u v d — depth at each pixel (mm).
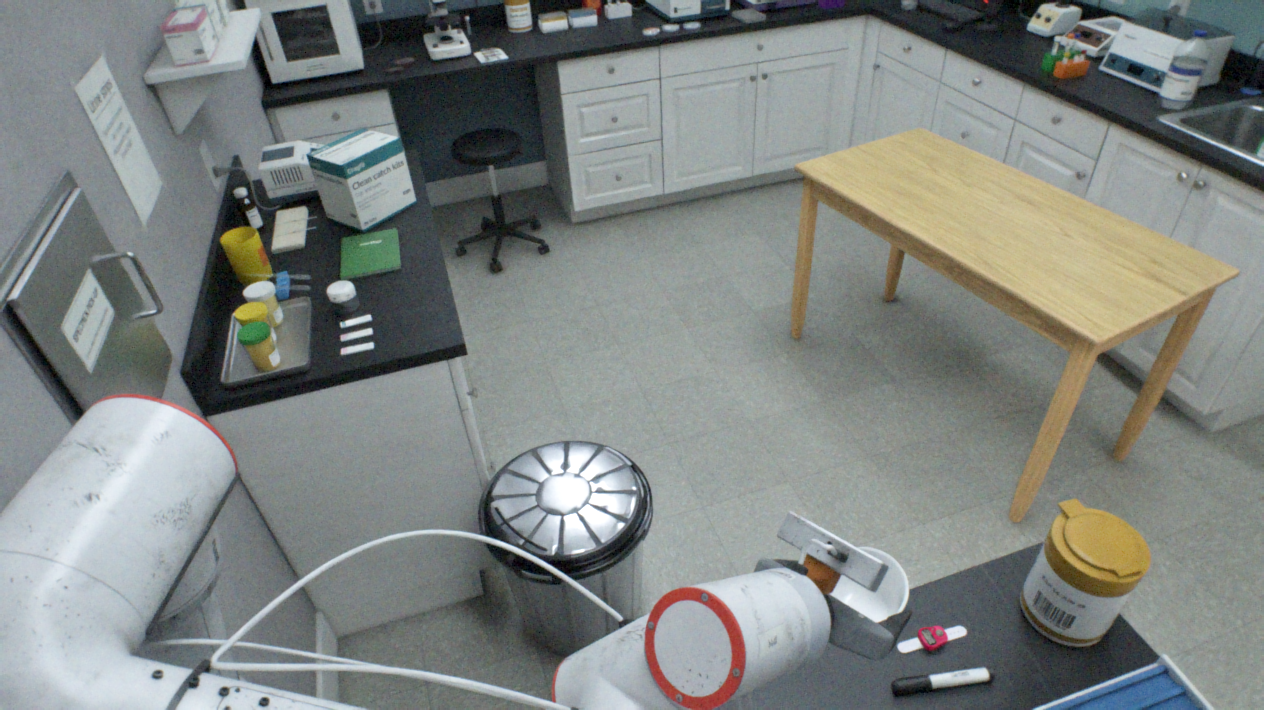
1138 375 2745
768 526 2323
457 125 3931
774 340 3046
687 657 499
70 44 1315
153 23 1827
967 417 2643
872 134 3844
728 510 2381
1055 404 1981
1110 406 2644
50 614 417
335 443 1695
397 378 1644
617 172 3697
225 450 562
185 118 1782
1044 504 2325
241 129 2530
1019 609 1059
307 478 1729
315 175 2042
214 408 1541
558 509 1792
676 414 2738
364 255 1942
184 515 512
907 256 3483
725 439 2626
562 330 3178
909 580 2144
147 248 1459
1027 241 2133
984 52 2967
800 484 2447
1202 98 2504
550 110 3711
